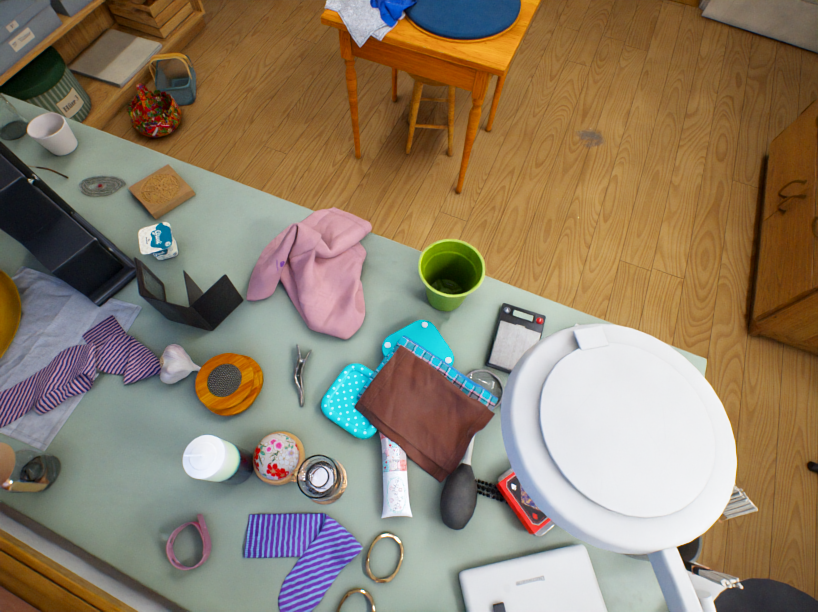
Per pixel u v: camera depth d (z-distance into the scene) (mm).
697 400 330
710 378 1716
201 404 763
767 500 1529
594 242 1987
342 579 652
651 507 298
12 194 711
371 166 2172
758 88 2434
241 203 951
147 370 774
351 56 1677
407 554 667
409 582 651
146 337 816
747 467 1575
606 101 2381
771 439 1618
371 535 678
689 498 301
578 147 2235
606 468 308
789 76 2478
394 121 2306
